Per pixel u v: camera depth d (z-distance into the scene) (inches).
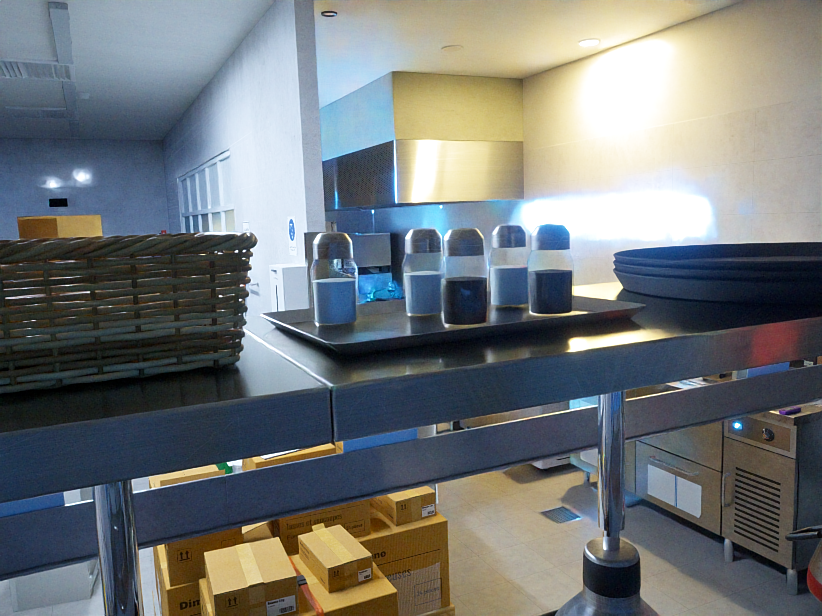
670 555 144.01
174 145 311.32
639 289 30.01
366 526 111.37
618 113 191.60
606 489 27.94
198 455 14.38
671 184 176.46
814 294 24.82
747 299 25.92
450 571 140.63
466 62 203.33
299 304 136.86
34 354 15.53
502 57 198.71
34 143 333.53
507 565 142.20
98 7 141.36
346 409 15.70
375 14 152.58
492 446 37.27
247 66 167.94
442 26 164.13
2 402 15.17
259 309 180.48
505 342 20.01
